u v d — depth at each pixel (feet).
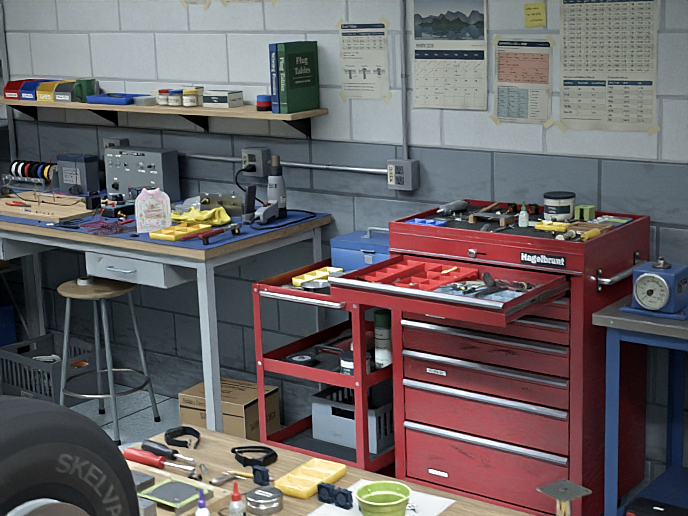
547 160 13.334
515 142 13.529
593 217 12.753
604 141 12.880
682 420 12.833
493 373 12.381
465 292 11.299
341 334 14.831
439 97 13.985
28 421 5.272
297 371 13.446
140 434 16.450
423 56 14.005
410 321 12.848
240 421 15.578
